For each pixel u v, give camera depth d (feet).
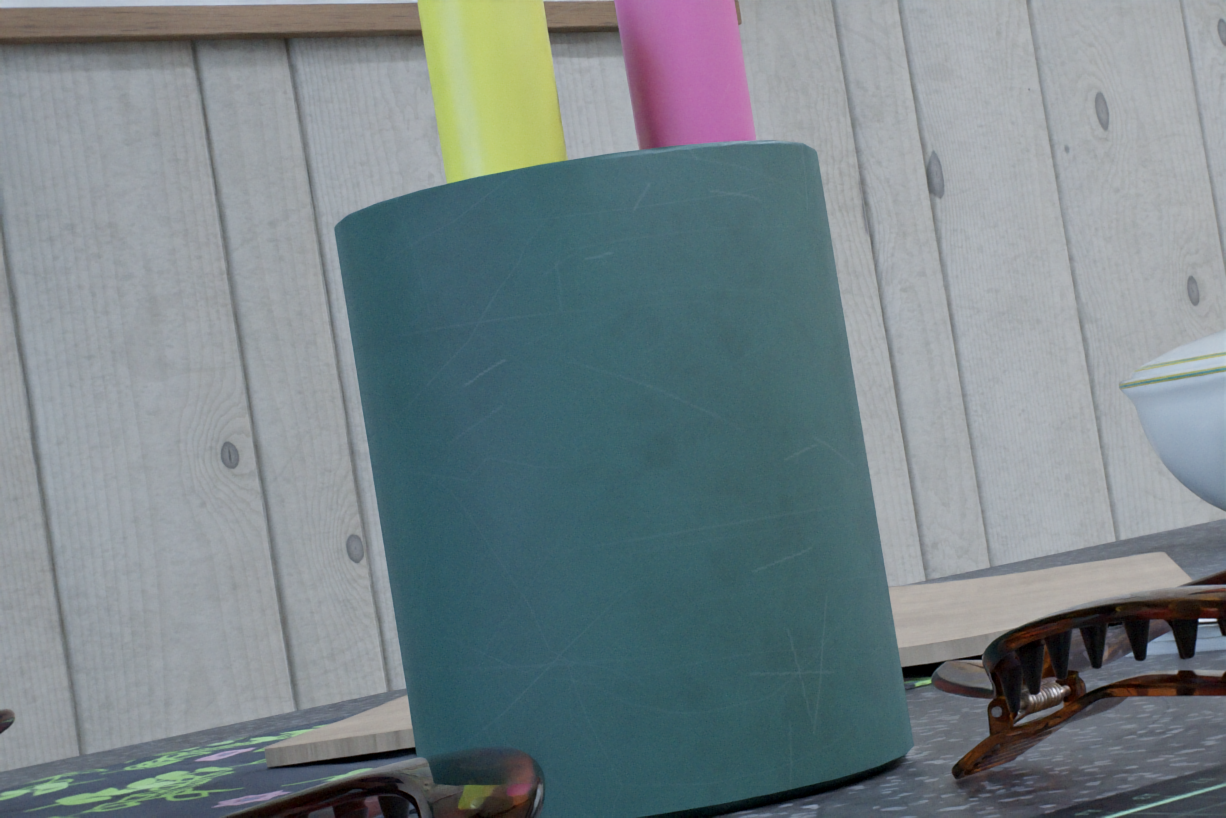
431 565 1.333
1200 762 1.205
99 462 5.953
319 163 6.413
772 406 1.314
